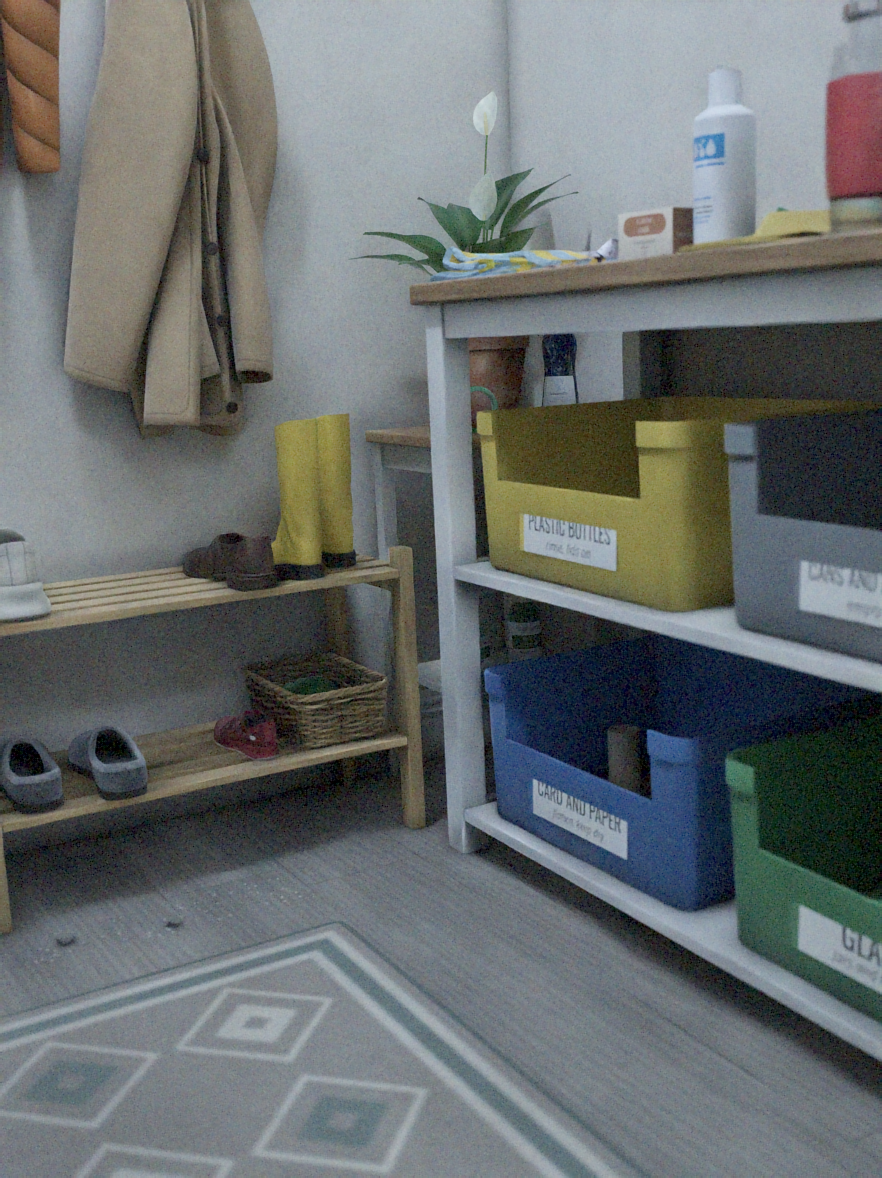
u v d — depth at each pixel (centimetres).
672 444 143.0
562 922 168.7
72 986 158.0
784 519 129.9
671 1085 131.8
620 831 161.3
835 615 125.5
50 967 163.1
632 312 143.0
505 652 231.1
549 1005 148.2
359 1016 146.7
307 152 210.3
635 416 191.3
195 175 185.0
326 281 214.9
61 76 190.2
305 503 186.9
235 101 196.0
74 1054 141.8
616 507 152.9
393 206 219.0
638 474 192.5
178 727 212.8
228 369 192.8
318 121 210.5
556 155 217.5
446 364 179.1
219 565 189.7
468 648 187.3
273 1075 135.9
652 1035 141.1
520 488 170.6
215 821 210.0
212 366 189.2
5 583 169.0
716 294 131.2
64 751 200.5
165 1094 133.4
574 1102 129.6
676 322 136.9
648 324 140.9
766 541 132.7
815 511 143.7
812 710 158.0
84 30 191.0
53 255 193.0
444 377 179.3
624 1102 129.3
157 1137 126.3
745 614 137.2
